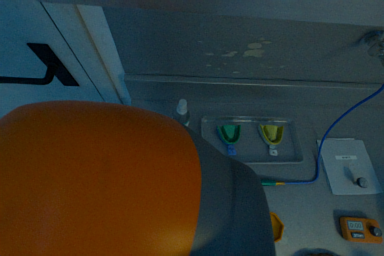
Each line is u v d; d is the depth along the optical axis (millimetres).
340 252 459
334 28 367
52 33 368
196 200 84
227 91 531
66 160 62
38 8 321
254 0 113
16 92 555
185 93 535
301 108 610
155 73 481
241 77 506
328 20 128
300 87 522
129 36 372
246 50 415
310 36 384
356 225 468
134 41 384
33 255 55
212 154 110
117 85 532
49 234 56
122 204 66
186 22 346
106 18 335
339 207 501
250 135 553
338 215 492
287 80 531
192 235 80
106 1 112
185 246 78
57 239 57
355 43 405
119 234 64
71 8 307
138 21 342
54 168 60
